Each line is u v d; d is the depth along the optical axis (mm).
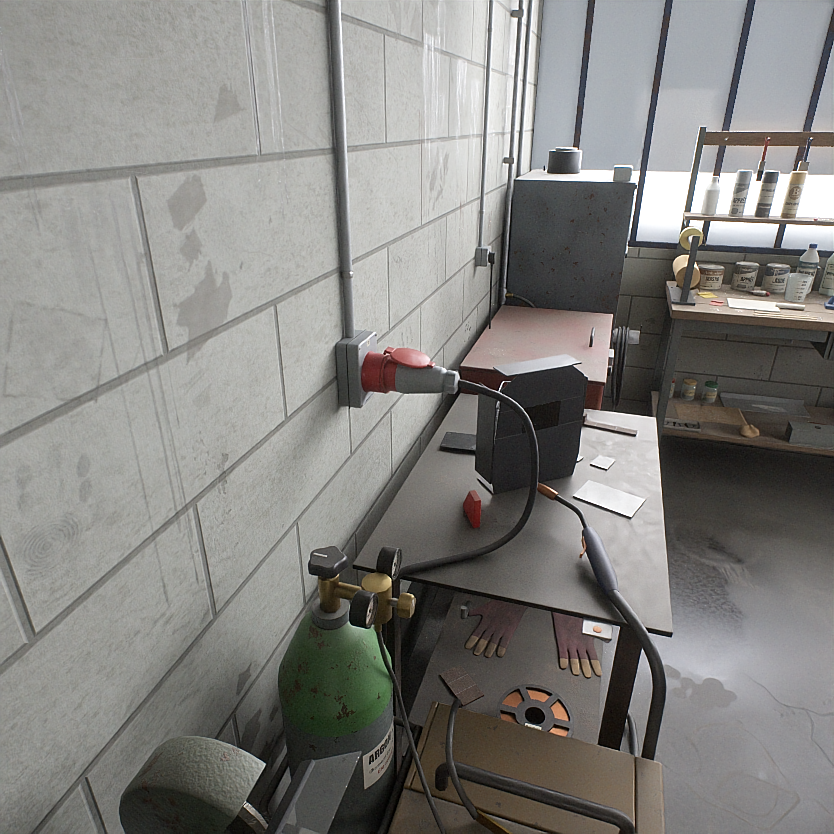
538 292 2719
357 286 1225
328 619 893
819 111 2766
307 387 1072
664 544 1285
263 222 870
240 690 984
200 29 694
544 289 2705
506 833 928
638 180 3092
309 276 1024
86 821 689
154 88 639
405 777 1066
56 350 567
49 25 518
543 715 1581
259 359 908
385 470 1557
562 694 1692
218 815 558
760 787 1689
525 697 1617
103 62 575
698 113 2906
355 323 1241
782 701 1938
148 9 618
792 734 1834
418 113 1435
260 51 808
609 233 2530
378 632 903
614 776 1029
